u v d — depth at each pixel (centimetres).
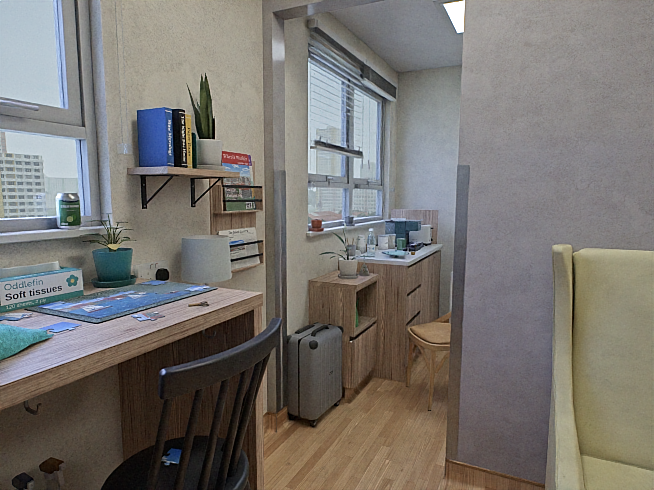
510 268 185.3
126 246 157.7
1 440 123.5
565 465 119.3
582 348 160.3
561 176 173.4
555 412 151.1
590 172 169.0
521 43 174.6
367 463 221.1
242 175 212.9
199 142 172.6
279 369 248.1
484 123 183.7
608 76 163.2
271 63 225.2
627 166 163.6
